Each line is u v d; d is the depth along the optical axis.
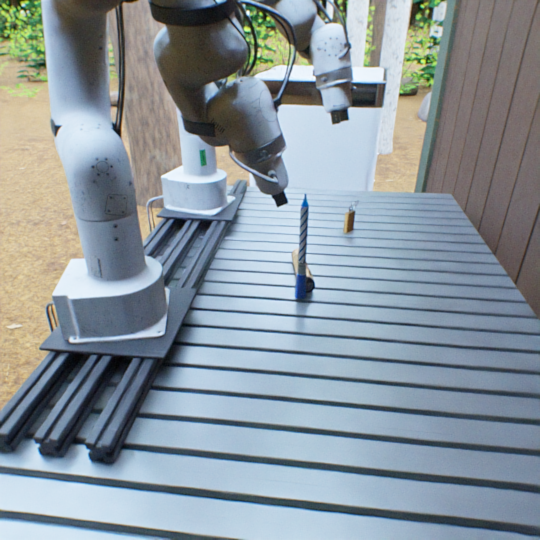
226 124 0.615
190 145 1.001
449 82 1.540
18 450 0.517
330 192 1.294
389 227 1.074
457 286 0.836
